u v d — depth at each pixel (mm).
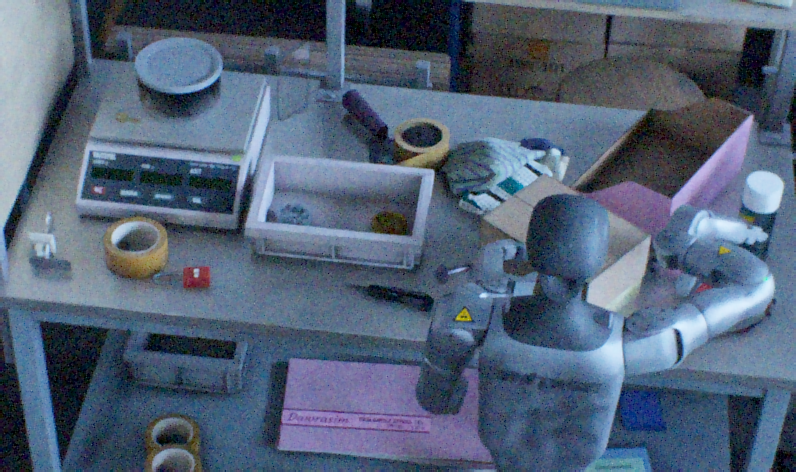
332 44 3303
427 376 2599
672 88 3745
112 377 3651
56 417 3833
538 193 2957
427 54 3573
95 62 3423
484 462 3491
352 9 5022
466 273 3003
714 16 2893
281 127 3288
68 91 4700
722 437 3574
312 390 3615
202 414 3582
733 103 4741
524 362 2467
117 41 3487
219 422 3567
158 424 3496
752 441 2992
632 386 3673
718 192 3170
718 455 3538
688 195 3027
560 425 2540
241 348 3584
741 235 2741
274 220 3084
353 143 3258
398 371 3662
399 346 2897
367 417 3563
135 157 3086
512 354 2465
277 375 3669
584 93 3724
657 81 3762
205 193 3056
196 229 3068
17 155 3037
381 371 3661
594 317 2474
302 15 4993
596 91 3730
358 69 3520
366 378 3644
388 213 3063
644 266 2930
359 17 4899
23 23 2992
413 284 2979
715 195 3162
